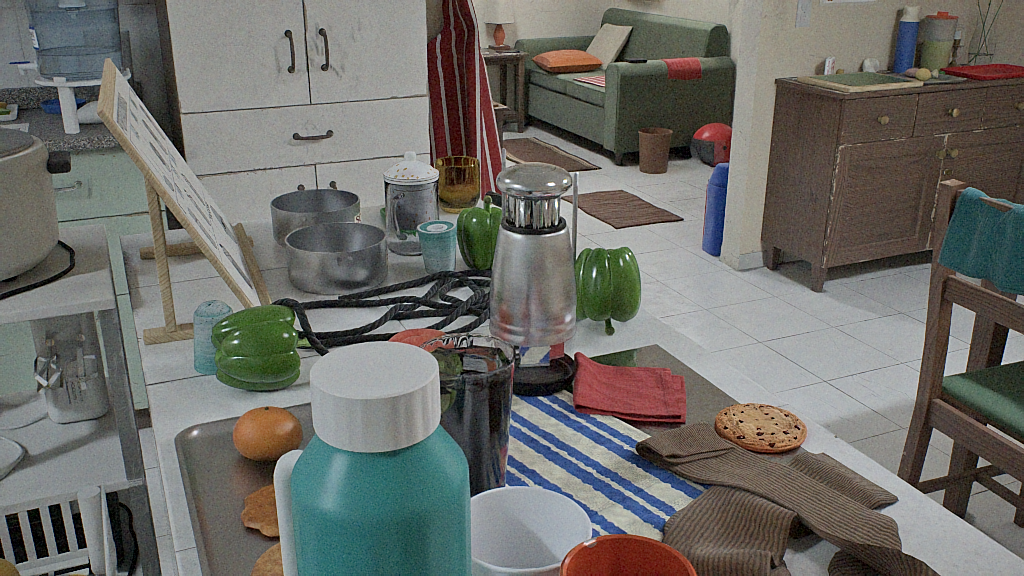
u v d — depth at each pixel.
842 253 3.663
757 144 3.807
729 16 5.756
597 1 6.913
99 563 1.188
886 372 3.076
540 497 0.686
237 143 2.577
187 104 2.491
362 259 1.233
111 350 1.192
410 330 0.947
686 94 5.672
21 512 1.153
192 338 1.108
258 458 0.832
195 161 2.548
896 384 2.996
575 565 0.583
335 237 1.345
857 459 0.859
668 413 0.921
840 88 3.442
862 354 3.205
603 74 6.284
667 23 6.084
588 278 1.092
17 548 1.289
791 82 3.643
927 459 2.577
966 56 4.109
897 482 0.823
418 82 2.728
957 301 1.877
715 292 3.744
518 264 0.916
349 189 2.751
